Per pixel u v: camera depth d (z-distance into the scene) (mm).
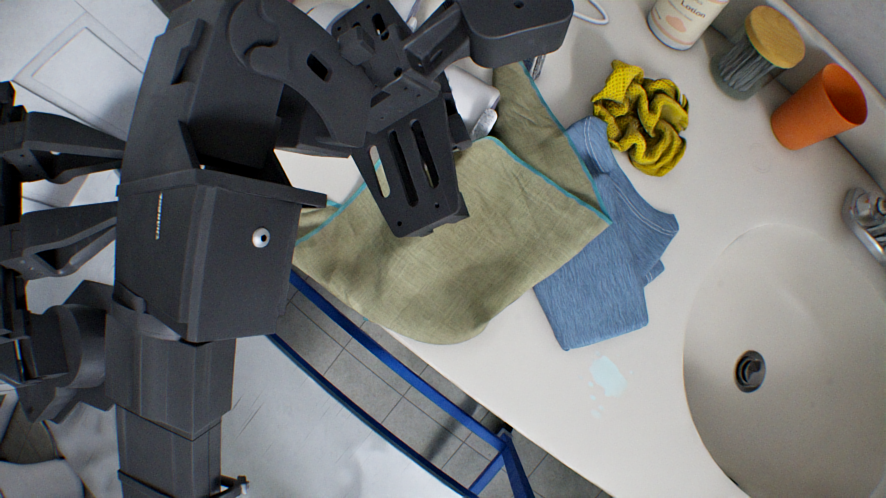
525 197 354
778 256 459
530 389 364
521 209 353
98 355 463
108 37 641
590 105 401
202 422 124
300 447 493
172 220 98
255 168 131
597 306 352
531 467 1139
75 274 530
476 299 345
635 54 410
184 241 95
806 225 382
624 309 349
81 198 549
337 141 159
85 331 447
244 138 124
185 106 102
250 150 128
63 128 161
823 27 314
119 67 721
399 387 1180
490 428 1158
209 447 134
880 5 244
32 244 138
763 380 494
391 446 493
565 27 155
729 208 384
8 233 136
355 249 381
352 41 143
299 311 1214
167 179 100
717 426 485
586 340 350
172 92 105
